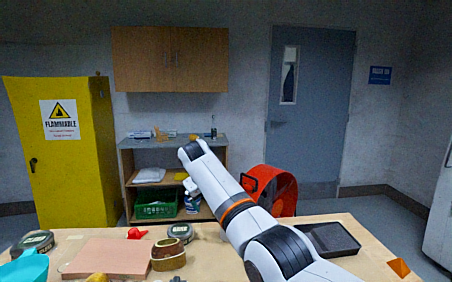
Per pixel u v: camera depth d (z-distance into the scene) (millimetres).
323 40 2487
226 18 2319
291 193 2247
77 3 2122
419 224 2440
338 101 2680
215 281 736
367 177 2988
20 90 1816
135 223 2458
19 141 2362
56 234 931
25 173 2450
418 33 2548
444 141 2299
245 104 2557
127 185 2227
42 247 821
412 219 2522
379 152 2918
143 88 2104
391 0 2466
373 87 2690
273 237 335
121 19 2205
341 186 2970
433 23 2425
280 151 2747
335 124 2746
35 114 1873
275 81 2534
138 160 2567
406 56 2646
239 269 786
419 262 1955
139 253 816
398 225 2416
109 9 2169
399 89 2739
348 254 834
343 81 2628
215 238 939
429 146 2437
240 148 2677
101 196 2117
